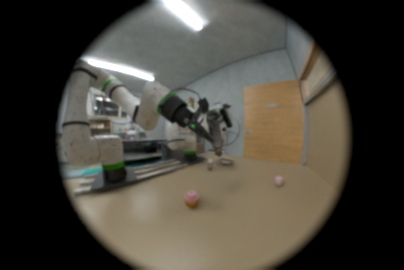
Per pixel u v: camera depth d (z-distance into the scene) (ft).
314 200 0.562
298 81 3.110
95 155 0.710
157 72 7.138
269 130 4.442
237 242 0.434
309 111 1.622
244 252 0.333
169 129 2.178
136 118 1.005
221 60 5.927
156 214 0.703
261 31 2.661
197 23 2.693
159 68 6.596
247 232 0.514
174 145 2.128
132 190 1.007
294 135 3.508
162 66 6.390
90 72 0.527
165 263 0.244
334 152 0.680
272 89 4.093
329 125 0.839
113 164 1.033
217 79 7.219
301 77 2.722
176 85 10.122
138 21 1.858
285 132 3.840
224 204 0.935
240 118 6.096
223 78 6.804
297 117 3.339
